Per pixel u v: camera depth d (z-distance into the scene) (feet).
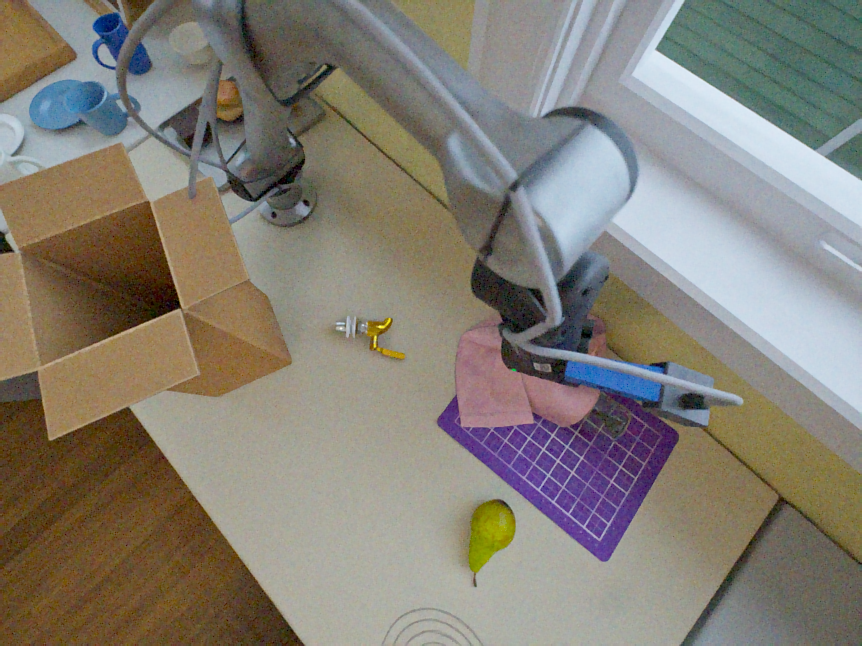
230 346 1.387
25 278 1.080
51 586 3.715
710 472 1.748
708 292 1.103
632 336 1.743
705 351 1.453
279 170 1.766
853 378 1.027
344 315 1.981
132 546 3.814
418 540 1.672
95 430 4.148
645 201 1.194
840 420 1.035
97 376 0.983
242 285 1.652
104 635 3.595
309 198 2.123
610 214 0.567
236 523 1.695
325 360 1.911
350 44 0.578
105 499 3.943
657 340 1.626
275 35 0.650
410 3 1.320
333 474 1.753
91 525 3.872
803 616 1.581
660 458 1.758
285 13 0.606
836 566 1.634
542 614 1.588
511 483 1.730
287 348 1.929
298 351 1.925
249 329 1.485
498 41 1.101
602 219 0.555
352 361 1.909
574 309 0.707
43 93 2.376
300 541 1.673
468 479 1.744
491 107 0.559
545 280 0.512
